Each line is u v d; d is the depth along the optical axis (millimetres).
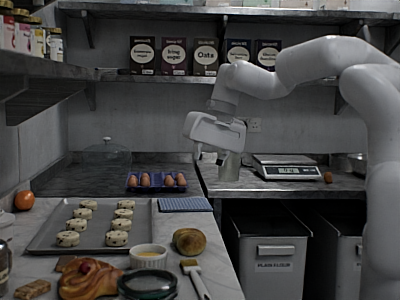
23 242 1252
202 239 1194
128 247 1173
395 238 776
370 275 885
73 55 2511
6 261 938
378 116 831
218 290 982
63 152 2445
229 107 1207
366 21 2396
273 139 2650
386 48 2592
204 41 2367
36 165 1927
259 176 2252
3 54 661
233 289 988
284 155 2408
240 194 1957
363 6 2585
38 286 945
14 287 976
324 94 2636
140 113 2577
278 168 2174
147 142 2602
